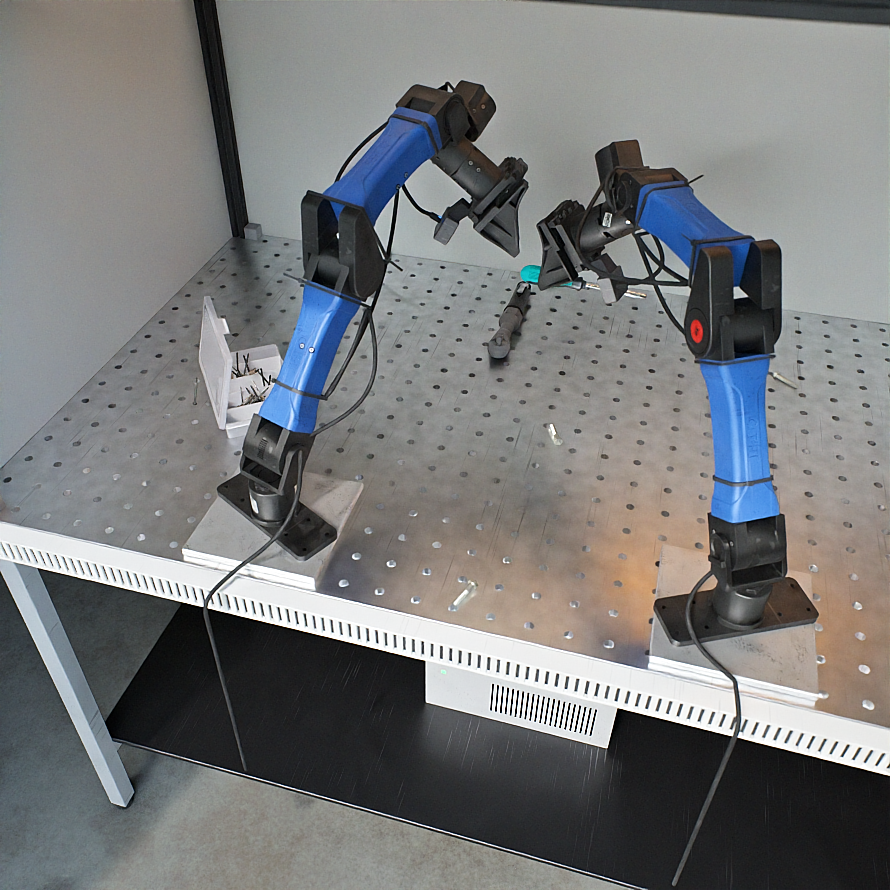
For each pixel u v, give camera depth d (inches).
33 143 50.30
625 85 59.95
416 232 71.58
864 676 41.76
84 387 58.85
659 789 64.91
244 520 48.74
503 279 70.37
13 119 48.49
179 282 68.43
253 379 58.38
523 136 64.11
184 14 62.64
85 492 51.04
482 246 70.72
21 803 73.10
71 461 53.11
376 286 45.55
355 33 62.79
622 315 66.31
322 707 69.94
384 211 71.18
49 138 51.49
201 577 46.29
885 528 49.27
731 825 62.91
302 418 45.53
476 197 50.18
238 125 69.95
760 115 58.82
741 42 56.40
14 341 51.68
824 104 57.36
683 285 40.41
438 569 46.66
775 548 40.67
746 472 39.96
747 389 39.33
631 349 62.80
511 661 42.42
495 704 67.74
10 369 51.78
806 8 22.98
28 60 48.82
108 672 82.85
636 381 59.82
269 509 47.12
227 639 74.96
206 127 68.21
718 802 64.20
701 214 41.07
